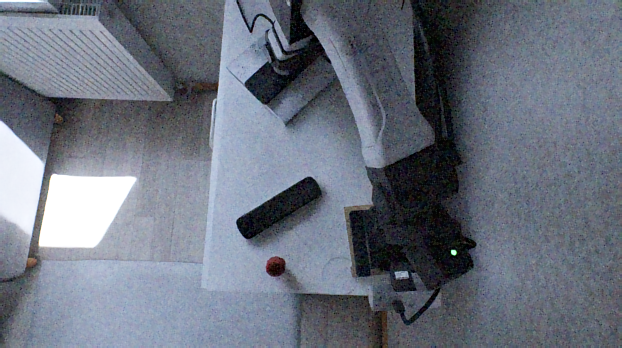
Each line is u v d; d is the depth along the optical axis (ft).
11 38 3.754
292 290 2.219
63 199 5.461
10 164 4.697
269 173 2.373
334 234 2.291
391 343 4.657
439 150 0.894
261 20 2.609
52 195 5.473
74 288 5.179
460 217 2.693
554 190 1.693
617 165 1.362
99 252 5.300
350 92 1.104
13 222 4.773
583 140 1.529
